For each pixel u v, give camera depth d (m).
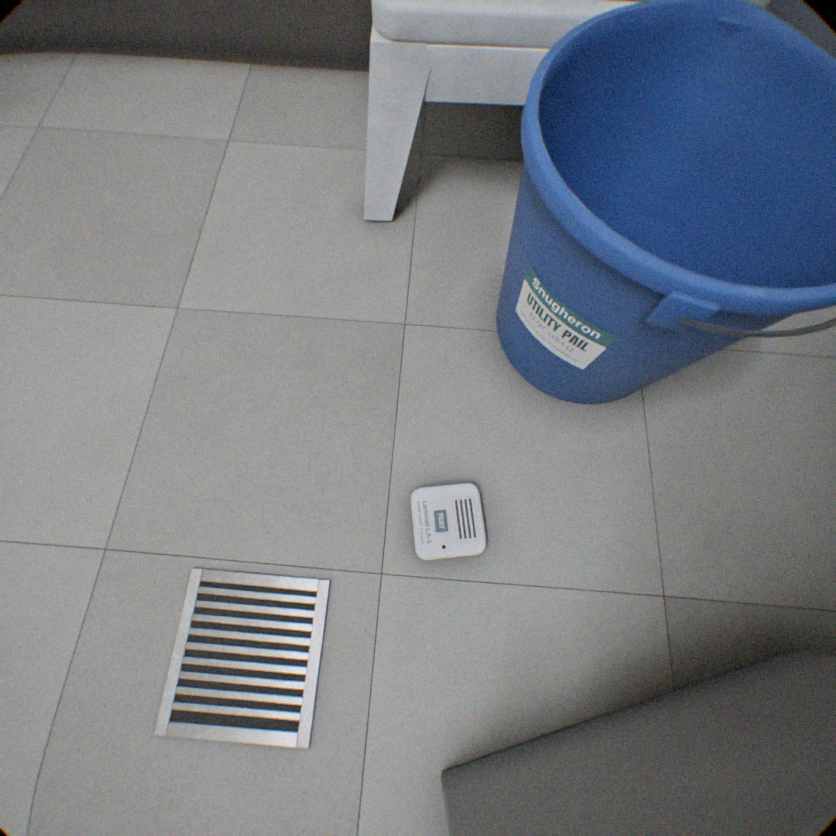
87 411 0.477
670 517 0.447
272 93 0.650
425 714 0.386
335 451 0.466
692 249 0.450
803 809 0.222
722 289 0.231
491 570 0.428
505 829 0.278
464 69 0.403
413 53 0.393
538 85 0.282
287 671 0.392
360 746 0.377
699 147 0.394
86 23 0.634
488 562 0.430
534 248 0.322
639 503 0.451
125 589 0.417
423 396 0.488
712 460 0.468
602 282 0.278
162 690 0.389
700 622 0.414
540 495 0.453
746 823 0.228
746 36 0.325
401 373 0.497
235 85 0.654
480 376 0.497
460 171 0.601
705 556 0.434
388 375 0.496
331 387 0.490
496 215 0.576
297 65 0.667
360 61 0.657
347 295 0.531
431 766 0.373
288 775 0.370
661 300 0.250
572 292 0.309
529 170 0.275
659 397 0.491
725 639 0.409
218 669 0.394
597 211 0.481
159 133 0.619
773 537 0.441
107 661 0.397
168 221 0.566
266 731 0.377
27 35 0.650
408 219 0.572
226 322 0.516
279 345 0.507
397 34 0.380
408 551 0.433
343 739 0.379
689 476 0.461
